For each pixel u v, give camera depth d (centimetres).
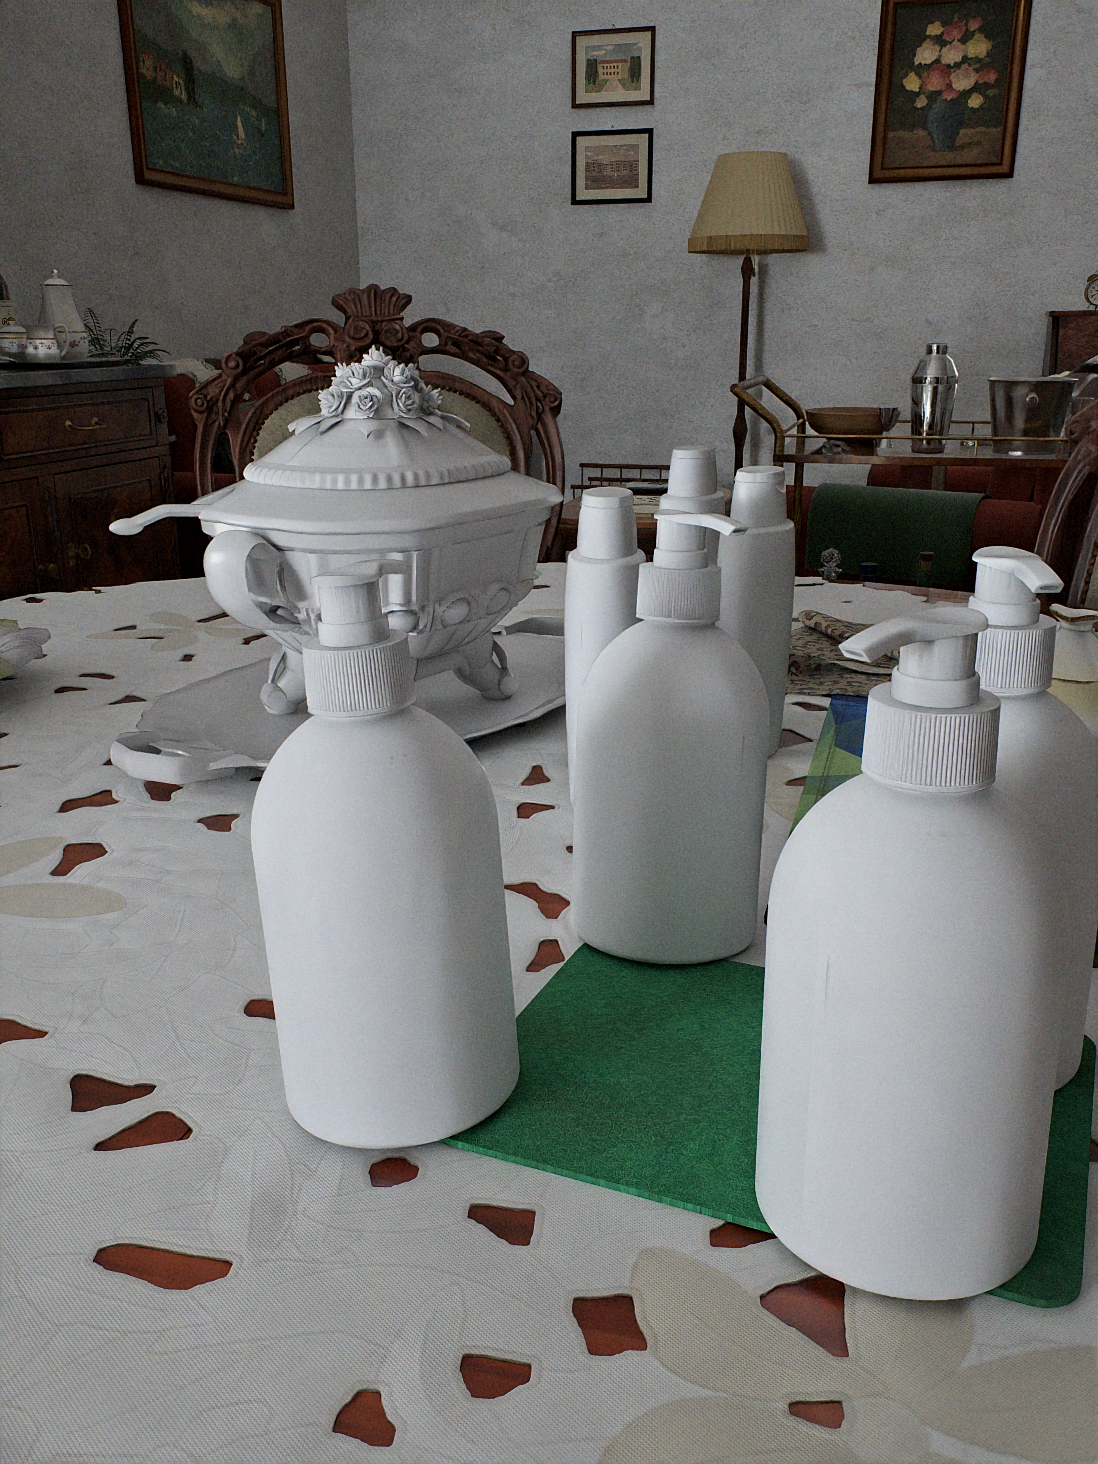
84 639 107.6
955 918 31.7
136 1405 32.0
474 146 522.5
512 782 74.2
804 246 473.0
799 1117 34.9
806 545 337.9
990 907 31.8
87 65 372.5
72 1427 31.4
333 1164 40.8
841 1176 34.3
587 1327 34.4
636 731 50.1
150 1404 32.0
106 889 60.5
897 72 473.8
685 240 510.2
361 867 38.2
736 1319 34.5
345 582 38.7
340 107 522.4
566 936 55.6
